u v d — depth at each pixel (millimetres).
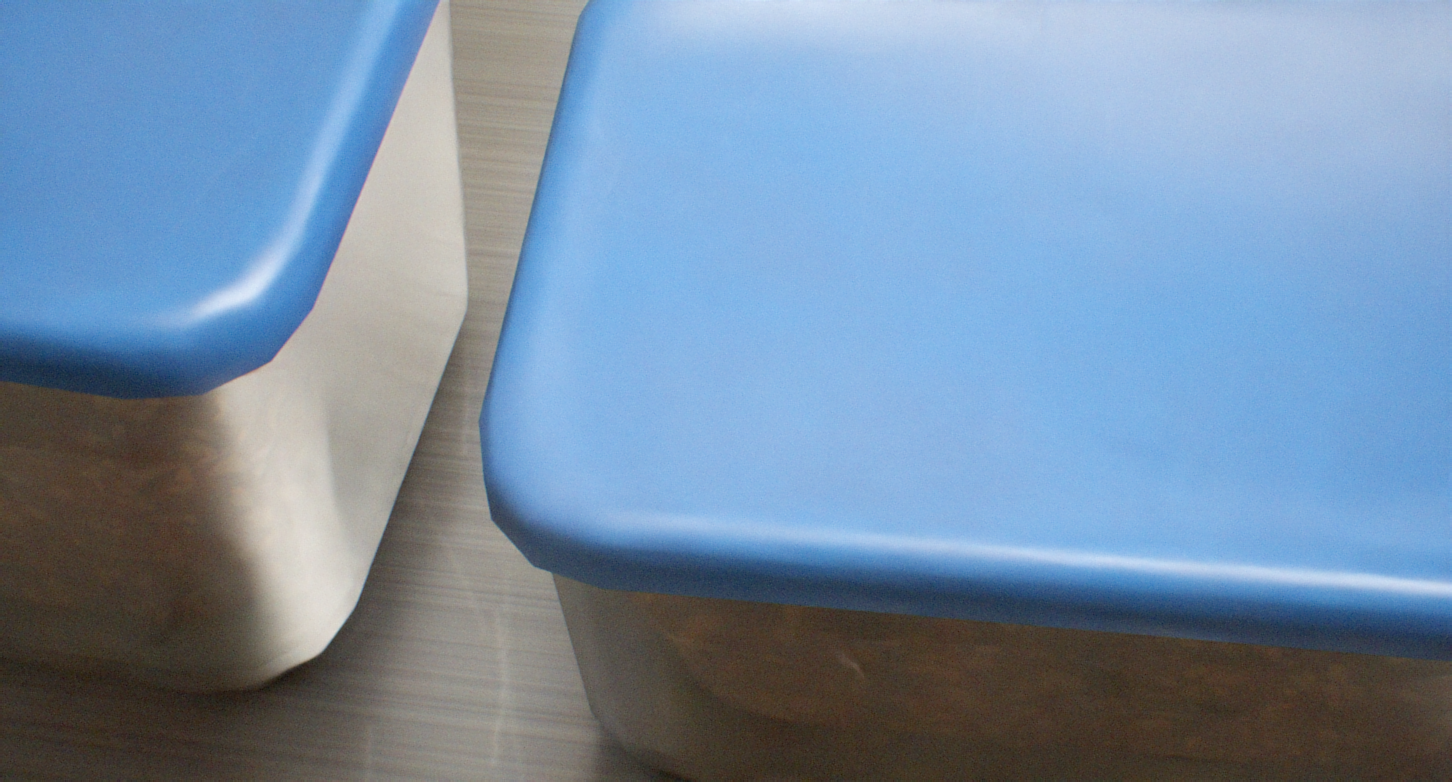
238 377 446
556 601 529
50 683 525
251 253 445
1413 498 442
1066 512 444
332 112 461
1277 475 446
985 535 439
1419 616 429
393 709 518
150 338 437
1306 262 469
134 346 438
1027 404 456
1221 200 478
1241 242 473
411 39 479
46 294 442
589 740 512
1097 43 500
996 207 480
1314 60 495
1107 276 470
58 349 439
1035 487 447
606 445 456
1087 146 486
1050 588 436
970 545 438
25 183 459
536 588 531
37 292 443
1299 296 465
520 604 529
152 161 461
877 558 439
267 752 514
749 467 452
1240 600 432
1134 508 444
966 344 463
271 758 513
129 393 444
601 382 463
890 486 448
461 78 605
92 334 438
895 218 479
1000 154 486
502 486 451
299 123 461
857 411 457
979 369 460
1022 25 503
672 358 465
